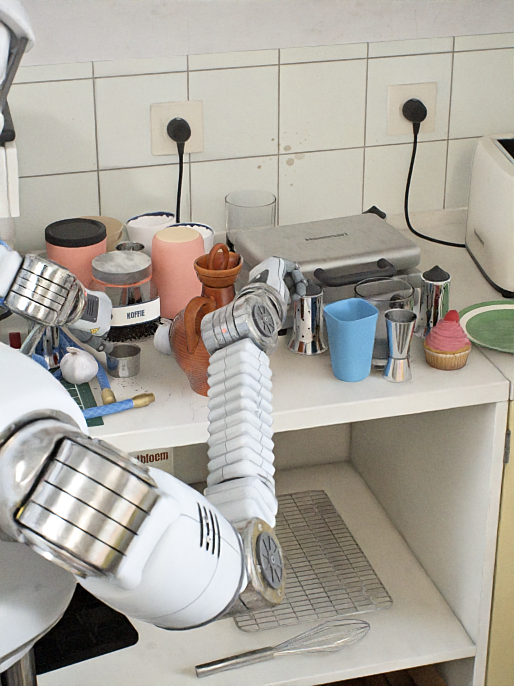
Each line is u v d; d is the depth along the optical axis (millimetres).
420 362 1983
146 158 2281
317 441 2577
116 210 2304
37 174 2243
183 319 1816
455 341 1941
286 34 2265
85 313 1753
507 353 2009
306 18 2263
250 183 2349
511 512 2028
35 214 2270
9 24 1215
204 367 1839
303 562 2315
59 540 1139
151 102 2244
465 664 2170
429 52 2338
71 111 2215
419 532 2299
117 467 1153
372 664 2079
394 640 2130
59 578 1307
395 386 1918
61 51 2179
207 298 1827
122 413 1849
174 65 2229
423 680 2303
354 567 2271
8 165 1897
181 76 2240
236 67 2258
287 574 2284
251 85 2278
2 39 1221
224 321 1620
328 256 2040
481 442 2008
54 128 2219
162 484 1233
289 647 2076
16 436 1200
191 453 2515
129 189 2295
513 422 1962
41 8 2143
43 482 1170
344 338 1885
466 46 2351
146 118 2253
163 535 1207
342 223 2160
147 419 1834
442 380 1934
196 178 2319
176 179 2310
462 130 2414
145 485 1163
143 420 1832
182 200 2328
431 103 2370
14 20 1207
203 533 1240
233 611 1404
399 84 2345
